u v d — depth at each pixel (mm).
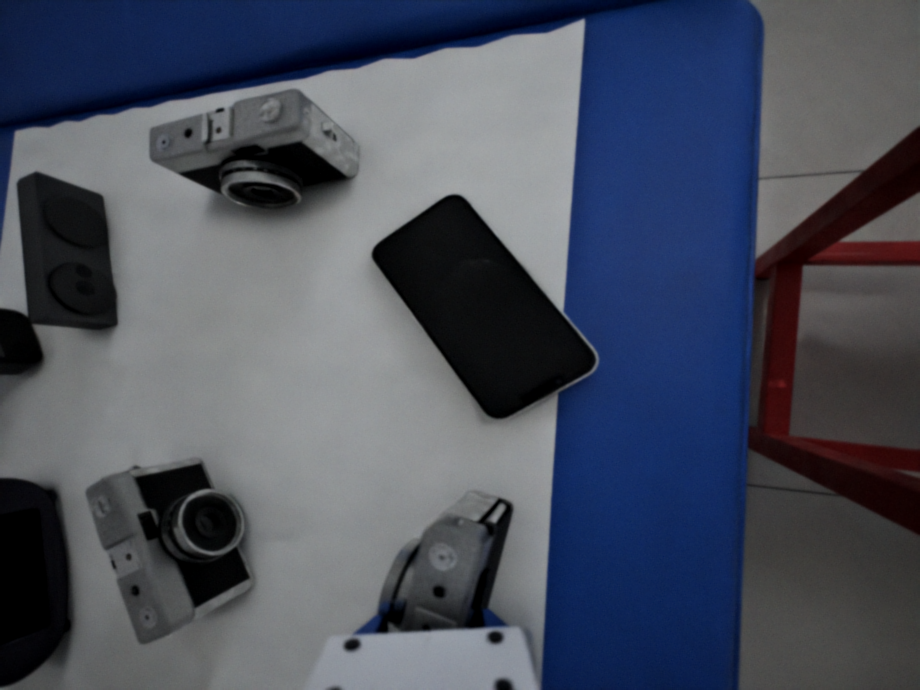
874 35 766
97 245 375
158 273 363
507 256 264
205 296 344
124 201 381
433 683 155
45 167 419
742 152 242
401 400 288
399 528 283
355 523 291
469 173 284
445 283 274
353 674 162
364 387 297
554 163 265
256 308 329
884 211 462
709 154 244
